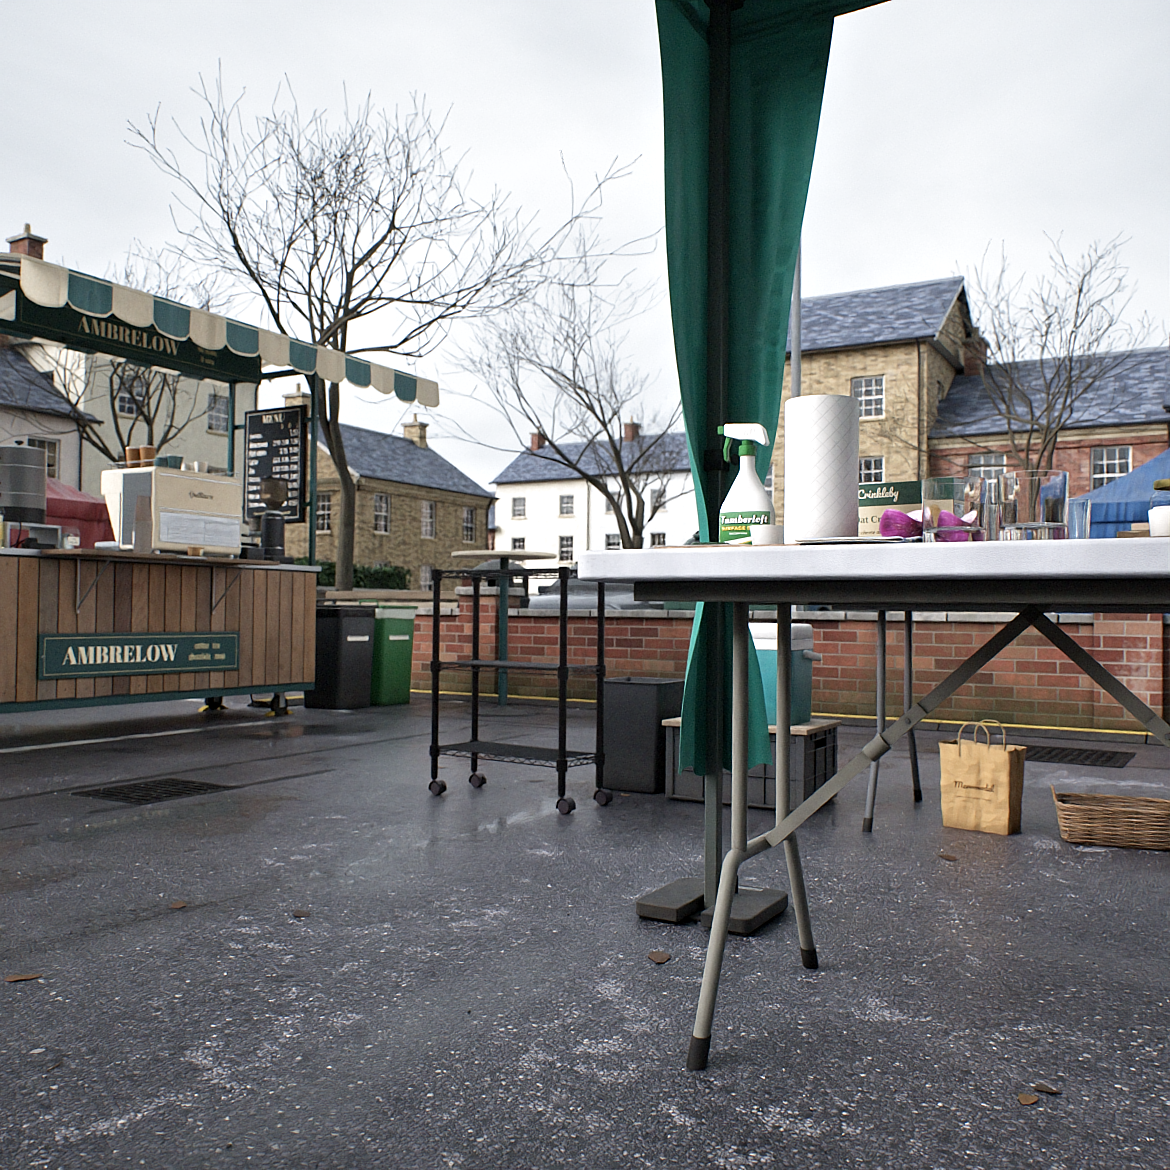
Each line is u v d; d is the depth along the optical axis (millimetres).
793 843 1883
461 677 8040
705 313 2373
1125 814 3031
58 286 4280
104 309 4462
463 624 8043
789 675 1857
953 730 6084
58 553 5087
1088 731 5793
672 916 2240
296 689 6630
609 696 3954
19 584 5075
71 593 5307
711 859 2317
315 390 6779
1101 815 3053
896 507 1717
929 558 1358
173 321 4751
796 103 2315
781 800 1851
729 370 2378
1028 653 6117
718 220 2341
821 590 1491
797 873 1904
